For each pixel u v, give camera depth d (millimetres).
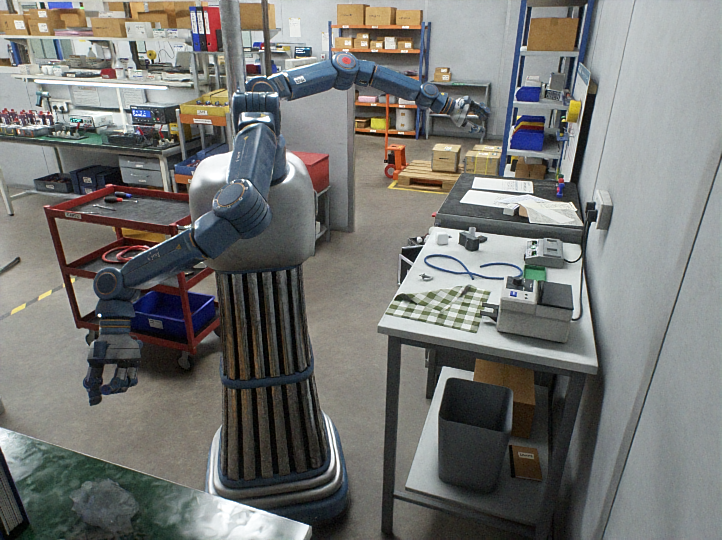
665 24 1239
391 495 1760
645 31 1481
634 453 957
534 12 7660
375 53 8650
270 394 1677
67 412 2413
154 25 4225
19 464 1114
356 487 2031
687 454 707
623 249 1324
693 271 790
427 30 8241
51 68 4695
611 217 1569
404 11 7850
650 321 981
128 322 1038
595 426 1342
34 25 4492
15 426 2326
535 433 2010
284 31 9006
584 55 3301
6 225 4664
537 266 1797
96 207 2641
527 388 1999
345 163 4335
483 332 1432
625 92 1662
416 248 3567
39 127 4461
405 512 1928
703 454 655
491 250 1969
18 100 5232
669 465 769
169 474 2083
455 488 1765
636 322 1084
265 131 1151
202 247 999
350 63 1675
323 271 3839
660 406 849
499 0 7745
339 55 1679
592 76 2824
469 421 1897
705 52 897
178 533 965
